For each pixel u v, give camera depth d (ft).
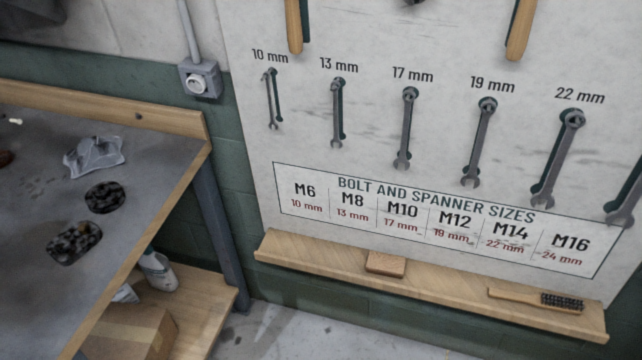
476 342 5.755
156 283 6.003
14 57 4.628
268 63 3.677
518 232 4.149
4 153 4.379
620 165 3.394
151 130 4.666
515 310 4.428
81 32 4.140
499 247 4.353
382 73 3.438
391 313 5.878
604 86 3.032
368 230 4.748
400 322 5.964
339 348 6.147
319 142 4.102
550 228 4.006
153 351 5.157
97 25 4.031
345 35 3.314
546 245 4.159
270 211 5.014
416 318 5.785
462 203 4.105
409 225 4.511
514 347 5.576
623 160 3.359
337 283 5.763
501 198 3.934
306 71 3.623
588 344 5.107
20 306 3.417
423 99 3.488
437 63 3.255
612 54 2.883
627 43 2.816
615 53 2.874
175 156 4.397
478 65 3.178
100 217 3.942
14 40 4.478
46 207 4.048
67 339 3.230
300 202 4.758
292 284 6.102
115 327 5.235
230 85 4.053
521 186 3.785
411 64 3.319
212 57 3.900
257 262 5.980
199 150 4.437
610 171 3.452
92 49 4.243
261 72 3.759
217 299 5.994
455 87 3.343
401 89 3.484
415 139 3.769
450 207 4.182
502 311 4.356
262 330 6.366
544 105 3.241
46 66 4.582
